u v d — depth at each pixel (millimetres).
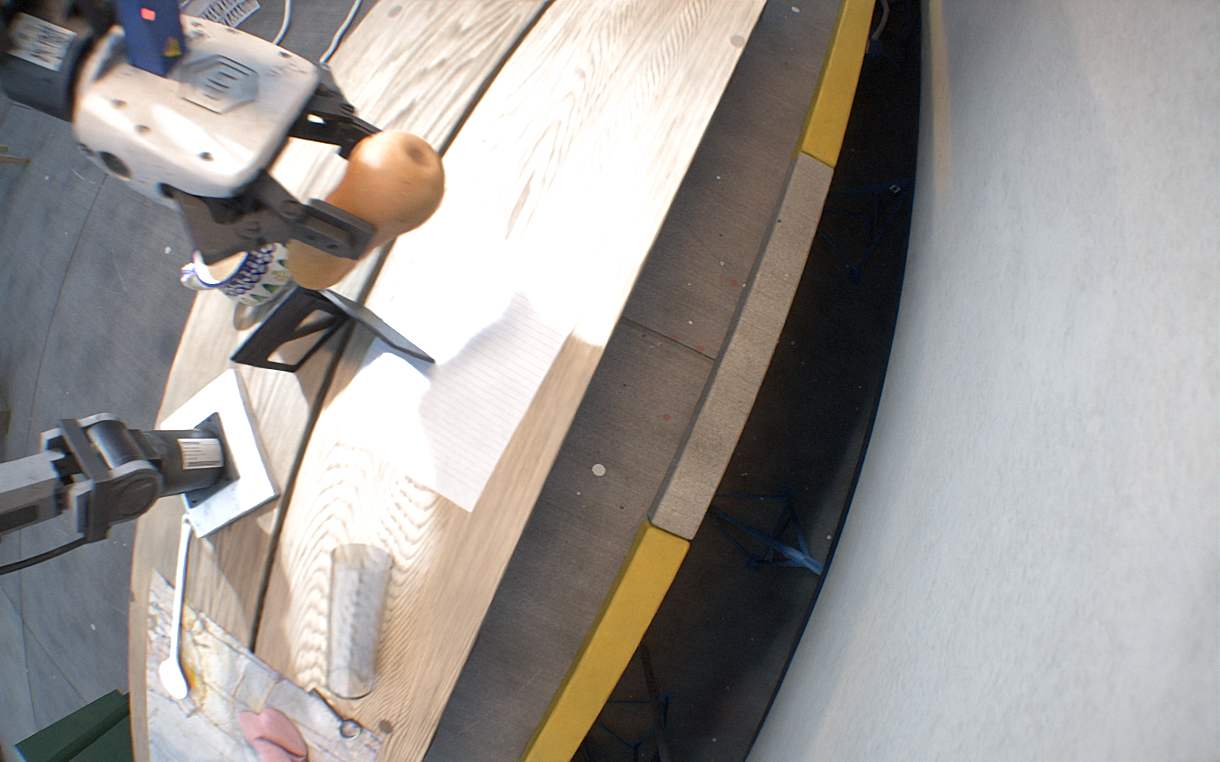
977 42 311
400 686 373
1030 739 114
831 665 381
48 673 972
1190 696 51
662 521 929
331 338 387
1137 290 124
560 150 394
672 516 929
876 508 438
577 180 393
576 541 1016
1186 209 88
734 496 2486
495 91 397
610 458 1024
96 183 1068
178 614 365
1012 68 243
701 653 2525
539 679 1001
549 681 1001
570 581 1012
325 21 1084
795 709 423
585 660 916
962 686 180
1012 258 253
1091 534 131
